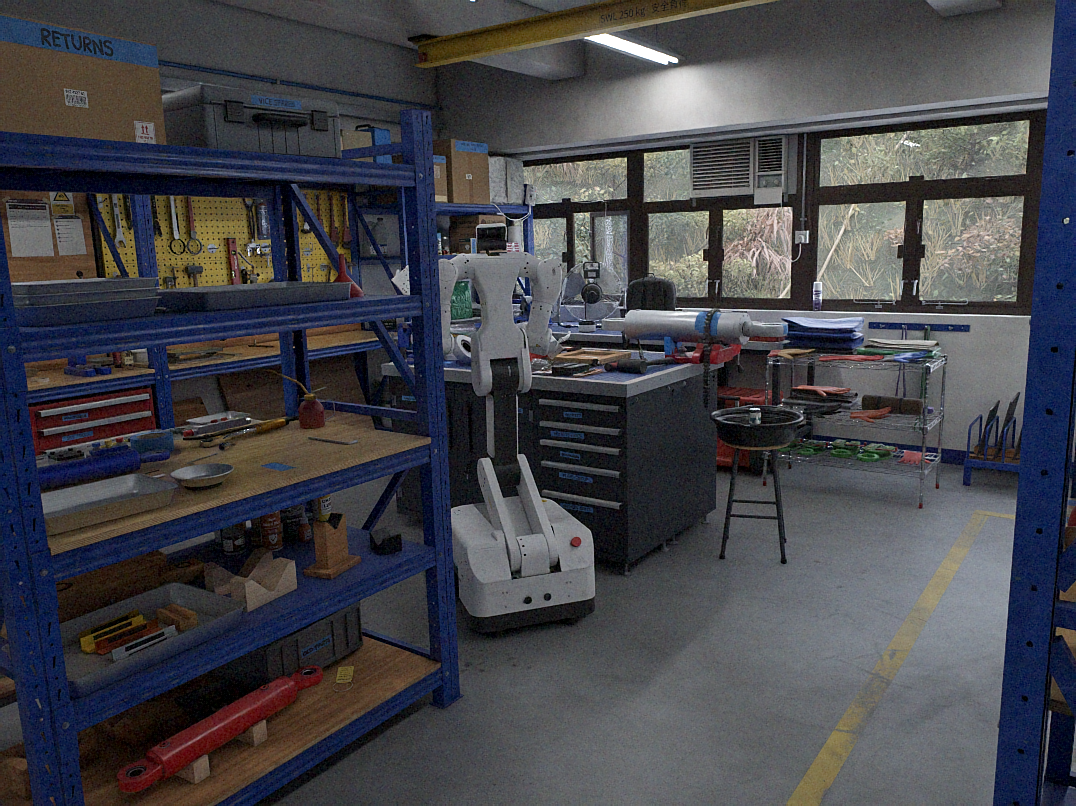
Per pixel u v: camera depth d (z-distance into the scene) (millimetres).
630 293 5976
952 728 2621
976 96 4784
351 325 6362
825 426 6063
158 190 2553
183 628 2156
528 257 3484
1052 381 1015
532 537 3326
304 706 2548
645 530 3934
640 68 5931
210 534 4623
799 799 2310
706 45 5632
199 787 2176
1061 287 1062
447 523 2757
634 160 6692
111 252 4665
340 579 2472
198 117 2058
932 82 4900
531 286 3593
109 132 1884
